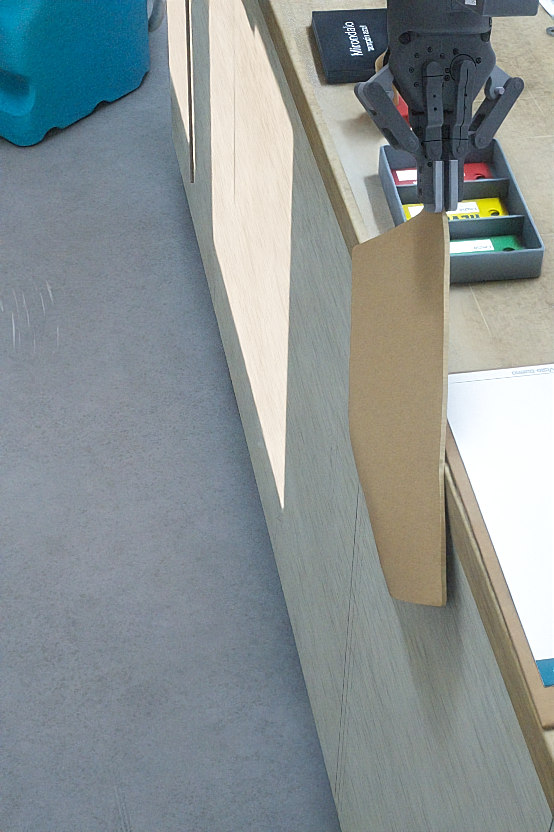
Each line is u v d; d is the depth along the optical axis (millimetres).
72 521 2266
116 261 2731
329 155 1391
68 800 1917
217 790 1931
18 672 2062
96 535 2247
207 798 1922
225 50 1998
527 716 959
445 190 1099
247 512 2285
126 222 2818
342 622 1614
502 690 1018
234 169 2047
